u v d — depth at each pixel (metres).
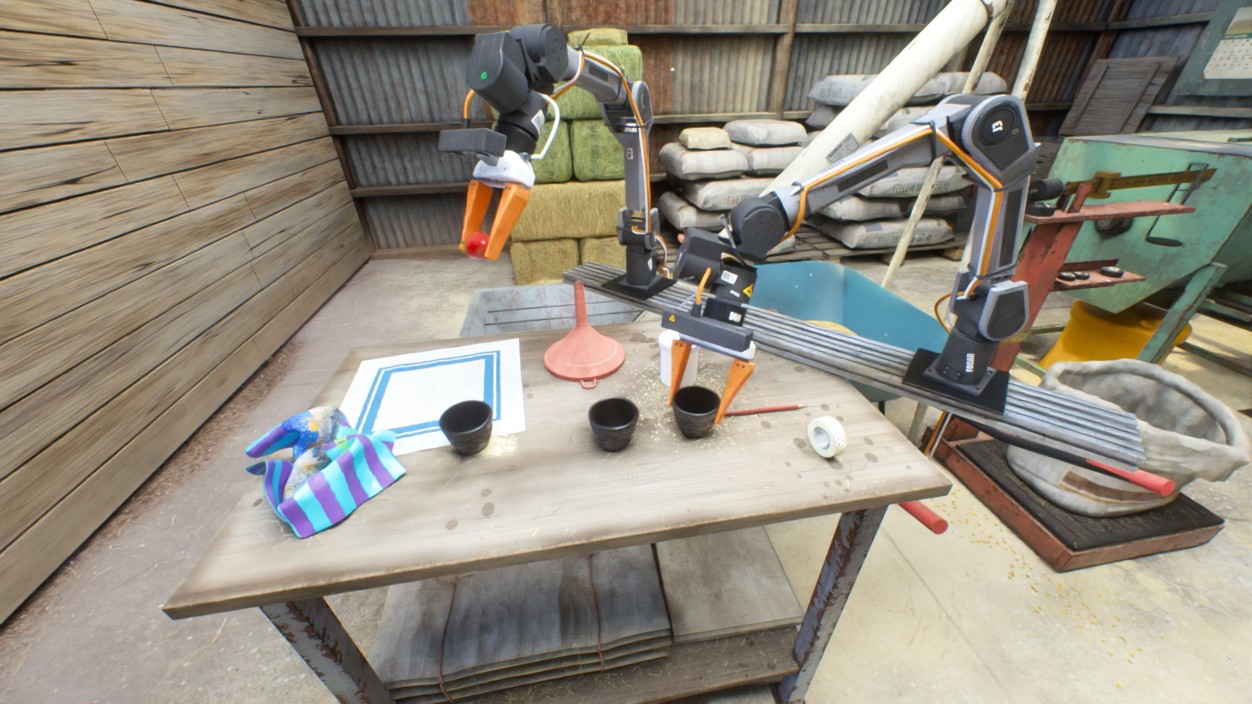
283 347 2.527
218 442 1.854
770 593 1.044
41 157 1.395
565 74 0.647
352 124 3.371
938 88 2.937
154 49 1.844
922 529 1.437
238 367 2.126
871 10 3.552
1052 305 2.804
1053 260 1.273
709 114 3.688
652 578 0.959
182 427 1.793
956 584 1.279
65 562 1.392
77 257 1.469
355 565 0.504
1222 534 1.401
